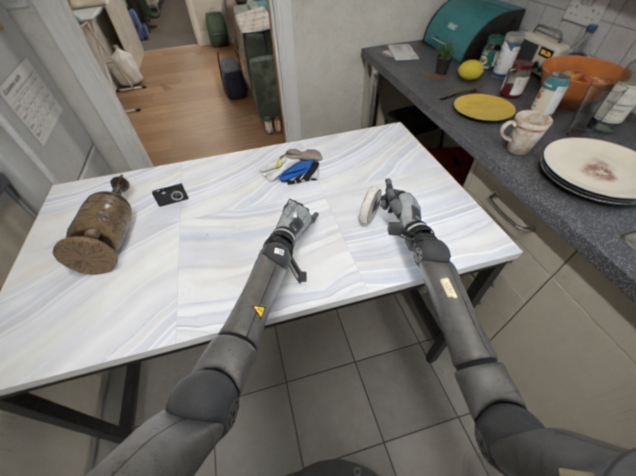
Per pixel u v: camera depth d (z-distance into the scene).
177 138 2.833
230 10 3.752
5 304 0.740
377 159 1.073
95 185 1.042
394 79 1.325
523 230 0.856
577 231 0.697
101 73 1.411
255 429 1.254
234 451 1.207
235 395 0.415
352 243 0.821
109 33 3.911
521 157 0.892
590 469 0.245
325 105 1.768
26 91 1.126
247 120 3.005
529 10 1.299
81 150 1.407
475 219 0.861
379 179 0.998
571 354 0.828
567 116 1.035
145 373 1.423
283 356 1.448
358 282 0.738
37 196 1.067
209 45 4.618
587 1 1.082
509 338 1.049
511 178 0.841
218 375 0.418
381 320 1.548
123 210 0.832
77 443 1.059
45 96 1.232
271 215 0.907
